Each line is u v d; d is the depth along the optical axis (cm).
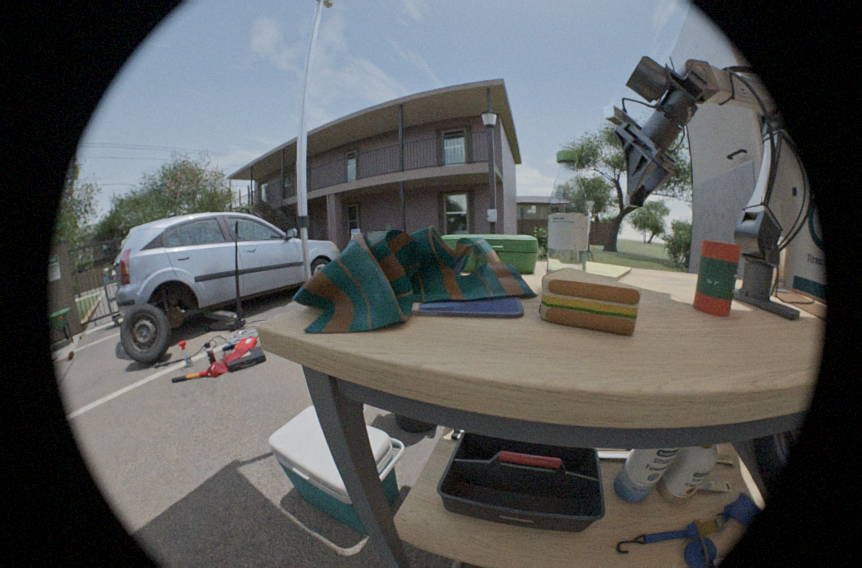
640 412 11.1
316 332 21.5
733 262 17.1
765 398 6.8
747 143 40.8
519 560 34.6
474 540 41.3
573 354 16.2
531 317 24.0
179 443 77.1
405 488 81.6
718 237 78.4
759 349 10.7
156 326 150.0
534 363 15.5
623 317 18.0
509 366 15.4
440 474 62.3
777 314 16.1
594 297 19.1
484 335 20.4
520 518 41.4
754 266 20.7
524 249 45.9
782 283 28.3
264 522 55.8
